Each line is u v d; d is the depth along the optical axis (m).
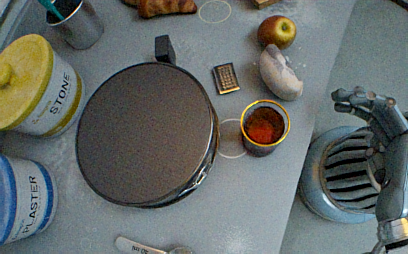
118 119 0.246
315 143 1.057
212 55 0.314
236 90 0.337
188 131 0.279
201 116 0.279
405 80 1.329
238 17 0.307
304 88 0.368
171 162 0.281
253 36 0.324
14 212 0.185
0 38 0.114
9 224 0.181
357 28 1.176
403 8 1.210
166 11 0.256
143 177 0.274
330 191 1.073
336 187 0.949
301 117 0.378
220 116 0.343
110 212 0.322
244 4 0.302
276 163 0.383
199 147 0.288
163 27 0.276
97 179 0.254
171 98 0.262
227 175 0.366
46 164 0.266
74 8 0.176
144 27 0.265
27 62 0.139
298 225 1.334
